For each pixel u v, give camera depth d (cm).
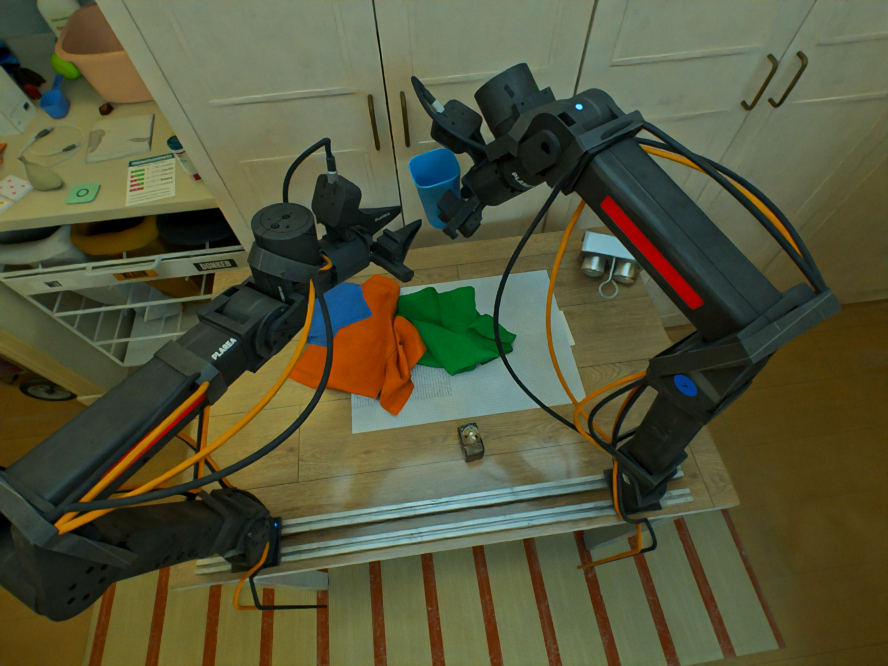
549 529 72.6
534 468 77.5
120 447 34.2
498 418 82.0
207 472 78.4
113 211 101.6
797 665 127.7
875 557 140.6
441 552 143.7
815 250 149.0
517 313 93.1
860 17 84.6
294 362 41.5
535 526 72.9
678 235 38.0
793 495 150.2
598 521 73.0
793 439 159.5
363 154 95.1
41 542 29.7
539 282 96.9
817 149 111.2
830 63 91.8
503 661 129.3
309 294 47.9
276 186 99.3
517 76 46.1
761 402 166.6
